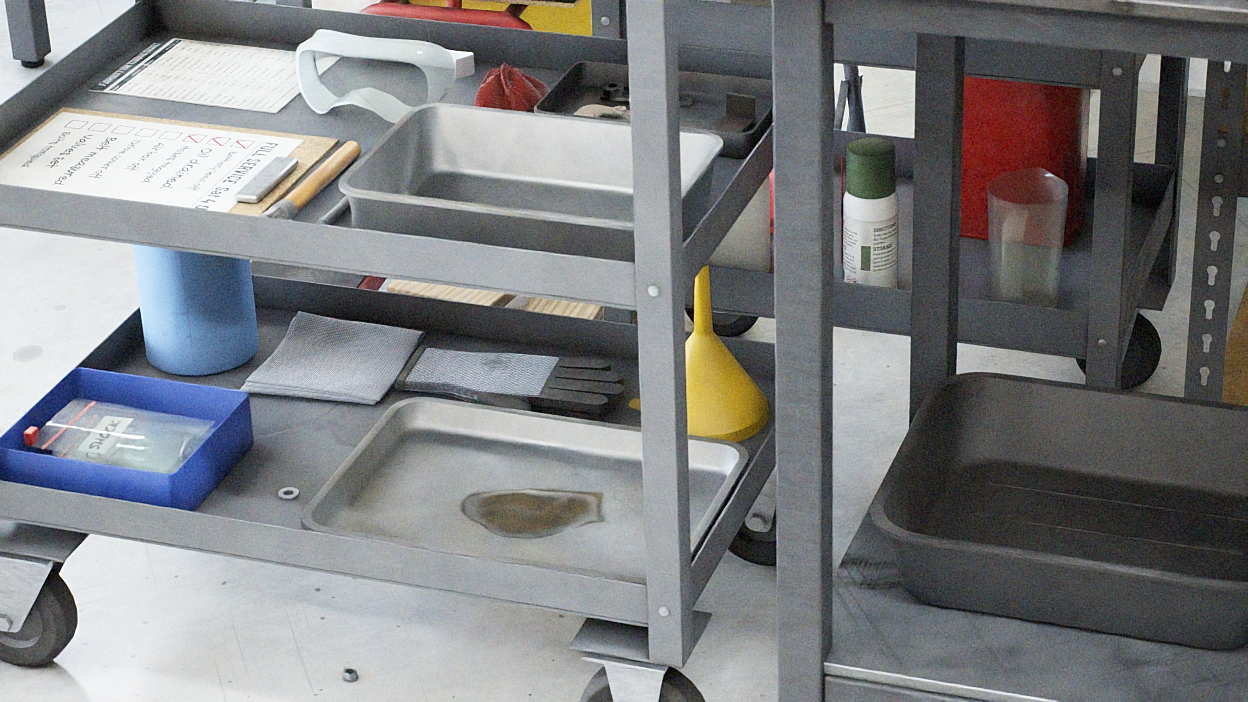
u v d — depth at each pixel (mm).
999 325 2887
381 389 2887
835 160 3291
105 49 2854
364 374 2915
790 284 2260
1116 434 2678
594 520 2657
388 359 2939
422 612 2891
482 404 2834
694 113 2697
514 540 2630
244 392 2781
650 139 2265
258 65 2845
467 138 2579
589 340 2949
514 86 2708
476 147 2579
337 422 2843
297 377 2913
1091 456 2693
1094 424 2682
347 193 2420
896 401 3248
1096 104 3987
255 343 2971
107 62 2861
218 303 2904
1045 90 3008
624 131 2522
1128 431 2673
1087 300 2980
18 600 2771
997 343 2898
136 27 2910
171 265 2875
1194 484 2666
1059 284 3015
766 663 2789
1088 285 3010
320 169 2570
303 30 2889
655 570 2465
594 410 2811
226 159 2635
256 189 2553
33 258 3661
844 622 2492
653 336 2352
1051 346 2878
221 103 2761
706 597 2898
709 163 2446
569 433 2770
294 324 3007
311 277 3360
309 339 2986
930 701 2412
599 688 2582
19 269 3634
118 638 2868
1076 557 2569
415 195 2556
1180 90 3110
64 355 3419
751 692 2746
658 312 2339
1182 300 3447
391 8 3382
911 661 2435
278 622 2884
